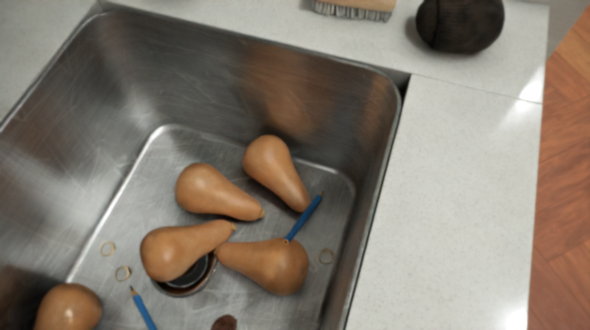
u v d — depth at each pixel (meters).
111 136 0.552
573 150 1.396
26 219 0.451
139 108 0.591
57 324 0.453
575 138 1.417
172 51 0.504
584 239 1.252
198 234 0.517
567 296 1.176
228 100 0.550
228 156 0.619
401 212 0.347
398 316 0.309
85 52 0.473
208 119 0.606
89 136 0.513
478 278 0.321
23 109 0.414
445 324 0.306
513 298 0.313
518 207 0.347
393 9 0.459
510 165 0.366
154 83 0.569
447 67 0.419
